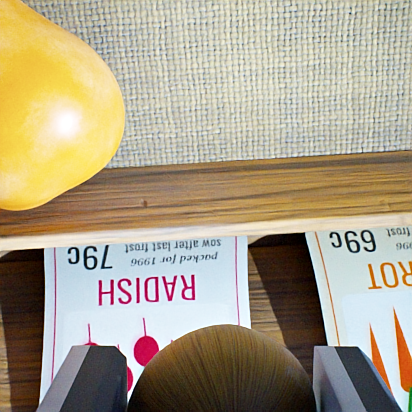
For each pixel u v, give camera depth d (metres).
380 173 0.356
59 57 0.294
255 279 0.360
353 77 0.352
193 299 0.341
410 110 0.361
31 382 0.330
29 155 0.290
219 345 0.133
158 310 0.338
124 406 0.142
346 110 0.360
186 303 0.340
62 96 0.289
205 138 0.364
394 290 0.341
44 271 0.366
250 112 0.359
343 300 0.340
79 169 0.302
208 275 0.348
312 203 0.340
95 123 0.297
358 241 0.357
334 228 0.333
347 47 0.345
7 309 0.354
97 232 0.331
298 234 0.371
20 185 0.296
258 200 0.344
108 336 0.332
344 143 0.368
